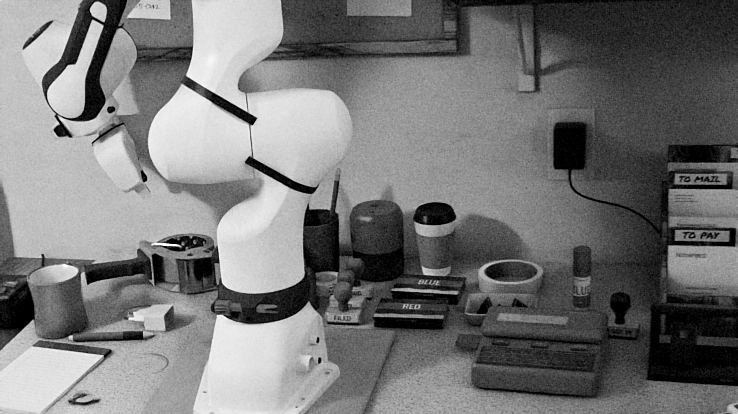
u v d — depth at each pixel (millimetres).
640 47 1767
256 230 1550
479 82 1877
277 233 1553
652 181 1836
